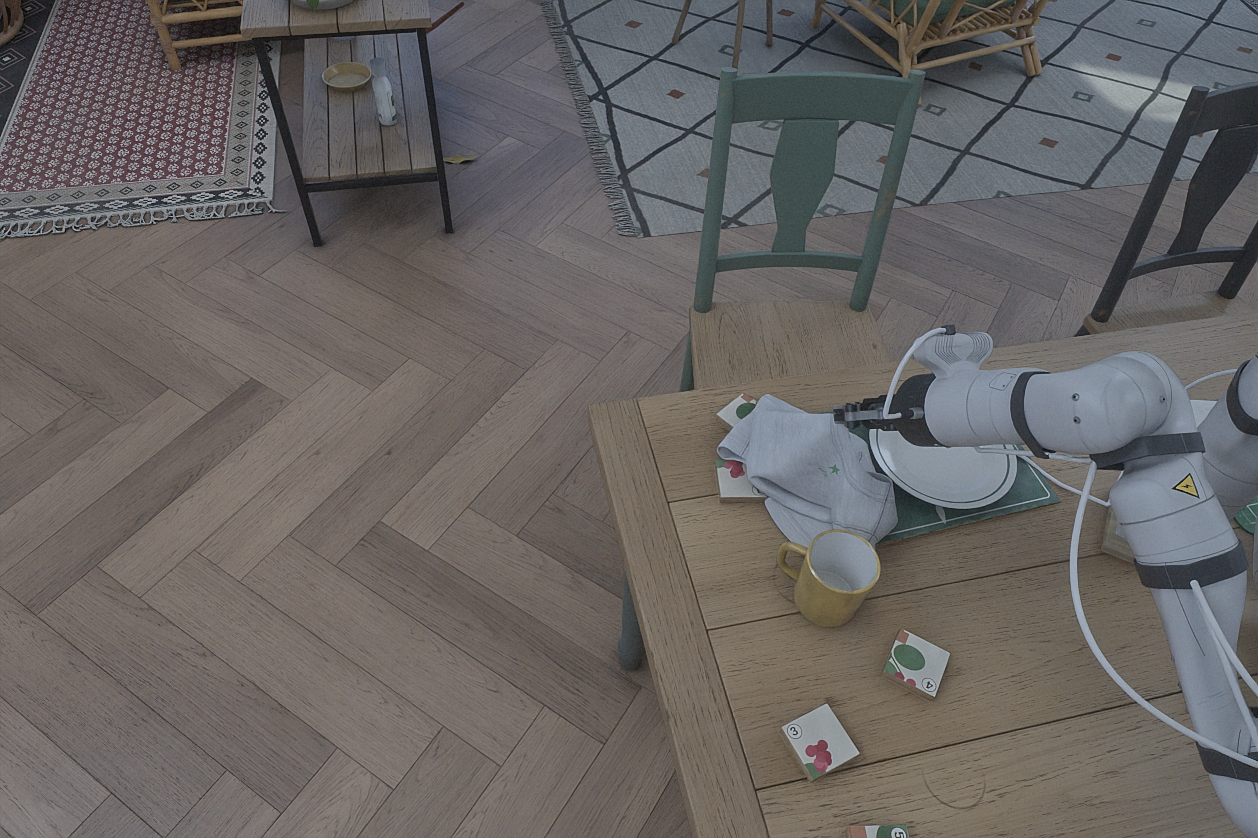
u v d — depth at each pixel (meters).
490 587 1.826
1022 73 3.335
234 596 1.783
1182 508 0.640
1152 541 0.653
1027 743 0.914
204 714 1.627
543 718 1.654
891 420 0.865
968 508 1.074
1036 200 2.814
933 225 2.702
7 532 1.852
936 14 3.072
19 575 1.789
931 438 0.832
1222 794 0.647
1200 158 3.014
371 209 2.613
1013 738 0.917
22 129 2.773
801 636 0.979
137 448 2.008
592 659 1.735
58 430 2.030
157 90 2.955
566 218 2.633
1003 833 0.855
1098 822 0.866
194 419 2.071
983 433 0.774
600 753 1.618
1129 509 0.663
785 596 1.011
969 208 2.768
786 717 0.919
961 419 0.786
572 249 2.541
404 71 2.712
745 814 0.854
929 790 0.878
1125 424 0.644
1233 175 1.653
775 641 0.974
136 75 3.009
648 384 2.216
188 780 1.551
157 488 1.941
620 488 1.097
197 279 2.380
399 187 2.690
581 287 2.438
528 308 2.373
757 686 0.939
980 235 2.681
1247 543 1.091
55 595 1.765
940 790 0.879
